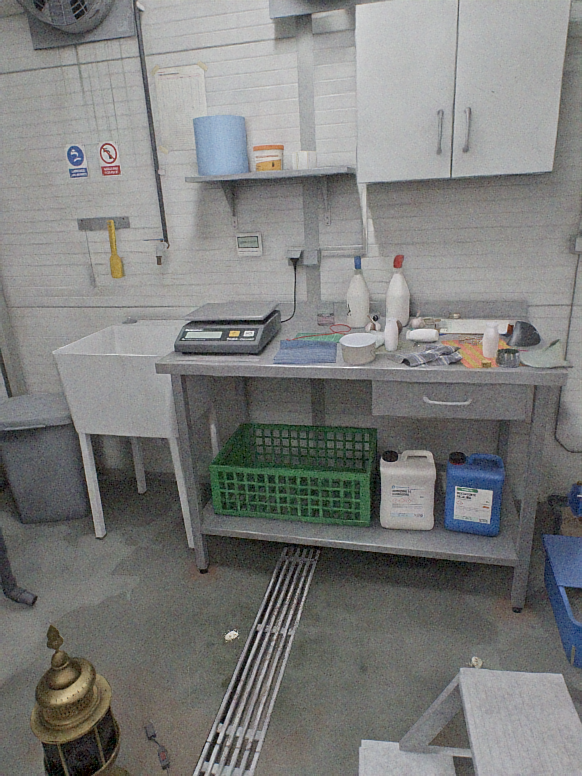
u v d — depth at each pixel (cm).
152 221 231.5
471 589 191.7
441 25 160.3
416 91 167.8
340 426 244.4
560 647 165.9
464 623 177.0
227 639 175.0
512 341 170.9
